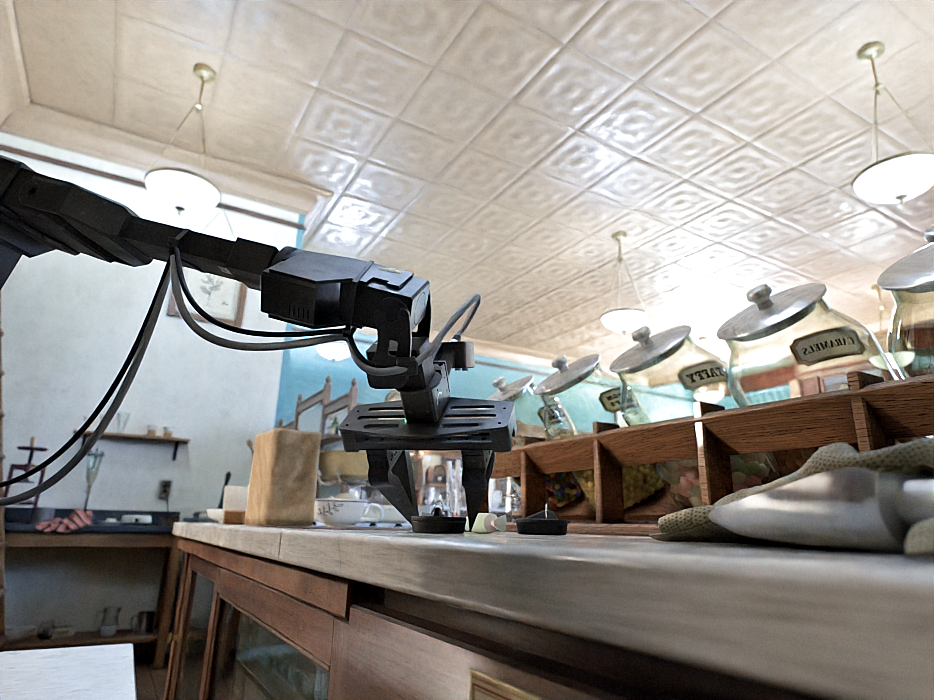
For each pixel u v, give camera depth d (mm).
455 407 518
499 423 481
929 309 7725
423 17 3544
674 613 171
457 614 334
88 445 435
